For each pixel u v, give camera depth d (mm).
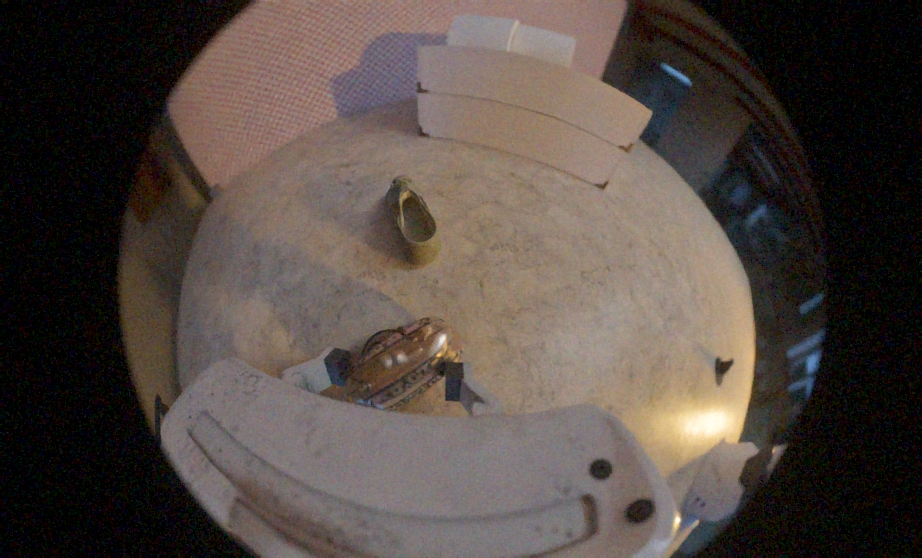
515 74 165
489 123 242
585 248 205
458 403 126
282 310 135
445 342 98
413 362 90
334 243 173
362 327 142
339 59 202
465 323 154
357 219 189
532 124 225
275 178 221
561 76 148
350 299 151
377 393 80
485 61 156
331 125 320
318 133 301
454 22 131
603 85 136
